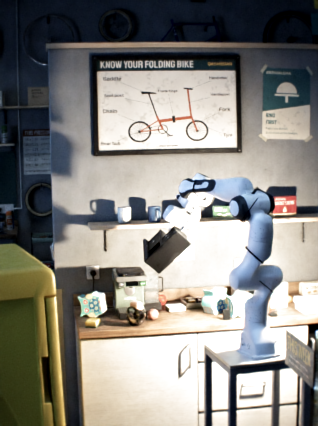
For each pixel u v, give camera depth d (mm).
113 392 3810
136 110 4276
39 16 8089
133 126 4283
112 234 4334
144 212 4350
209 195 3612
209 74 4320
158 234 3862
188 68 4298
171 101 4302
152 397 3844
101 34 8206
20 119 8262
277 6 8581
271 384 3939
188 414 3884
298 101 4425
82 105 4235
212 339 3863
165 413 3864
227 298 4006
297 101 4424
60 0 8197
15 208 8312
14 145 8280
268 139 4421
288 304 4235
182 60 4288
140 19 8355
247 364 3182
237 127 4366
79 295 4327
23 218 8374
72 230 4296
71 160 4256
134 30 8357
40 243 8431
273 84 4392
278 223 4481
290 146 4446
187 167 4363
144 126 4292
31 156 8316
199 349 3857
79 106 4233
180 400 3869
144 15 8357
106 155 4266
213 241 4429
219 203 4413
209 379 3523
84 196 4288
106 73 4229
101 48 4219
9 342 3265
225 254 4449
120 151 4276
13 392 3289
